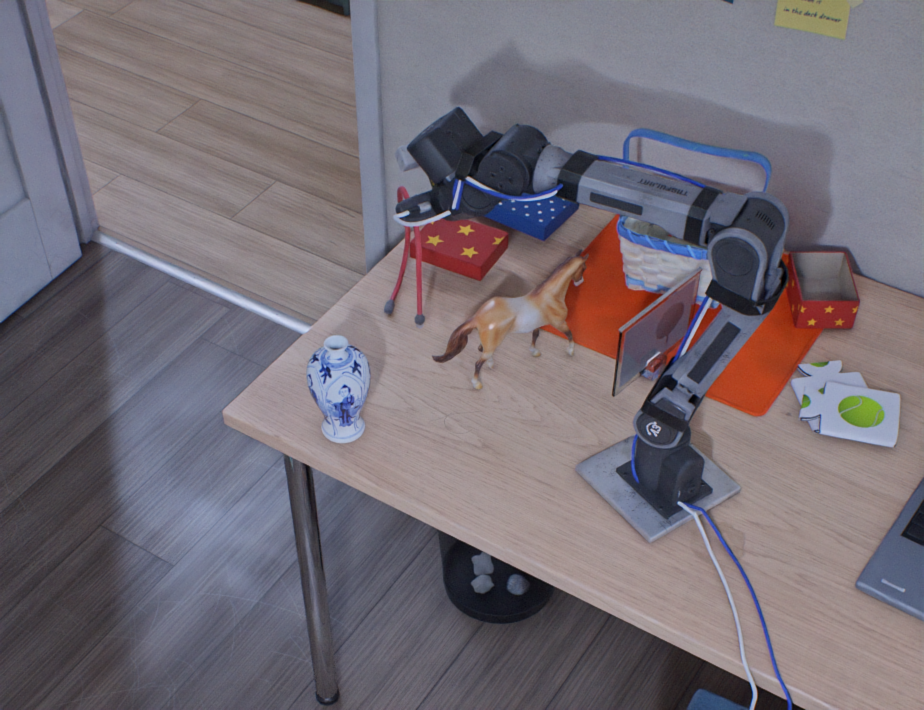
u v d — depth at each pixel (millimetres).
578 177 1449
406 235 1976
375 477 1753
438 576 2577
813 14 1809
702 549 1664
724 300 1433
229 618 2517
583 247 2067
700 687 2401
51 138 2994
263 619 2514
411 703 2386
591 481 1730
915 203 1906
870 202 1945
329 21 3978
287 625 2504
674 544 1670
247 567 2598
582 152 1479
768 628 1583
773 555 1656
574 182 1451
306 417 1828
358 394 1721
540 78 2134
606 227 2097
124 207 3379
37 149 2968
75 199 3188
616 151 2143
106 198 3406
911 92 1803
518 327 1798
